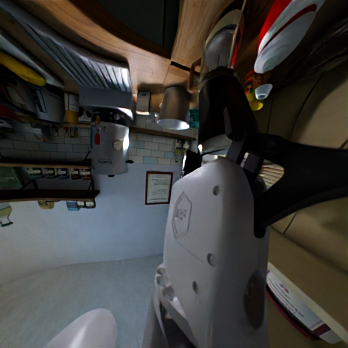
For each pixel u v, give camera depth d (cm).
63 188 78.7
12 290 82.5
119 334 65.3
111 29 20.0
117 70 29.3
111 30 20.0
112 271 106.8
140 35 21.9
